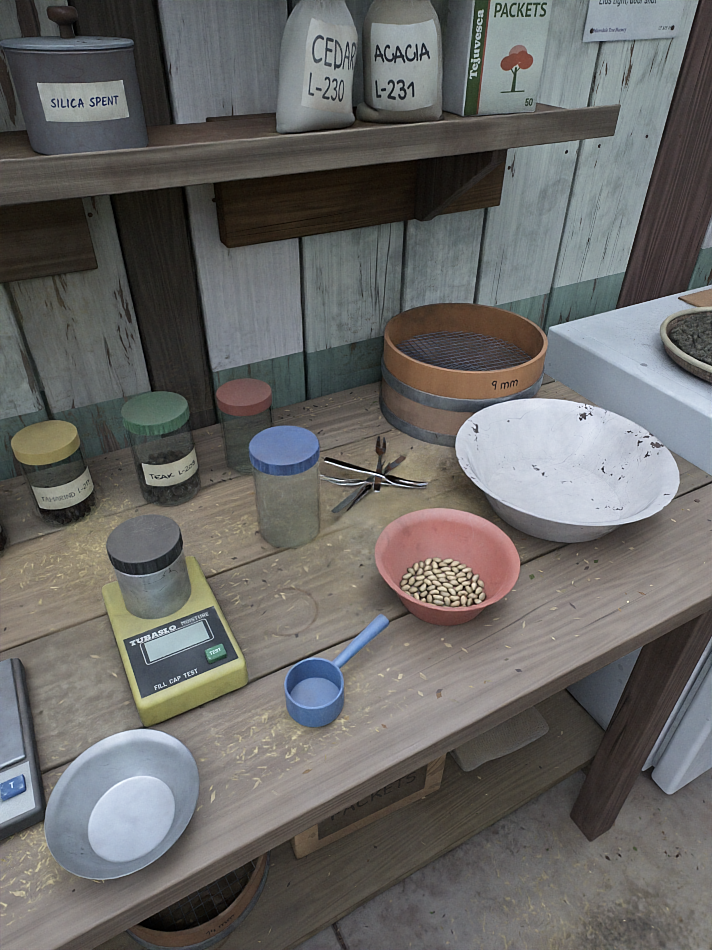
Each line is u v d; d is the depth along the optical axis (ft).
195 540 2.650
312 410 3.463
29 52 1.855
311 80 2.281
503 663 2.183
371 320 3.621
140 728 1.992
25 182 1.834
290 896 3.404
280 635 2.269
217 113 2.682
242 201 2.812
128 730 1.980
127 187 1.964
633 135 3.814
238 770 1.881
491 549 2.425
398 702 2.061
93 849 1.699
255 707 2.043
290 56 2.273
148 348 3.085
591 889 4.061
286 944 3.238
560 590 2.447
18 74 1.921
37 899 1.618
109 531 2.690
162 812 1.775
